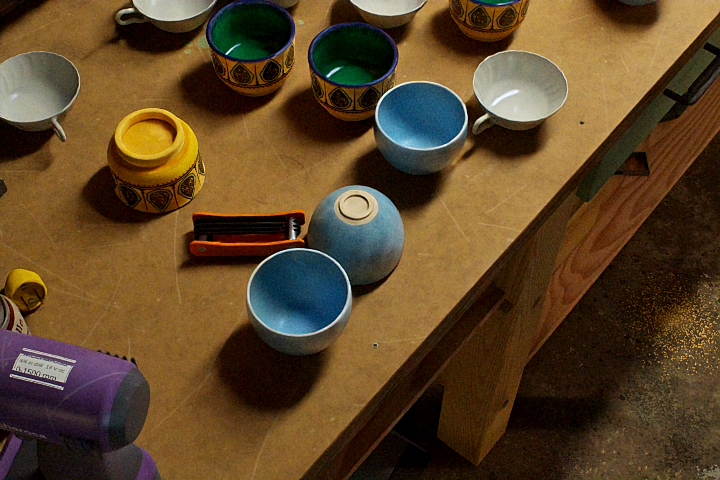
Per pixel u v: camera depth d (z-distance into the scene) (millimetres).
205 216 963
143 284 946
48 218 987
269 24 1082
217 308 932
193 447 857
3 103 1045
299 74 1095
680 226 2091
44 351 631
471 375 1575
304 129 1052
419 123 1034
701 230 2086
